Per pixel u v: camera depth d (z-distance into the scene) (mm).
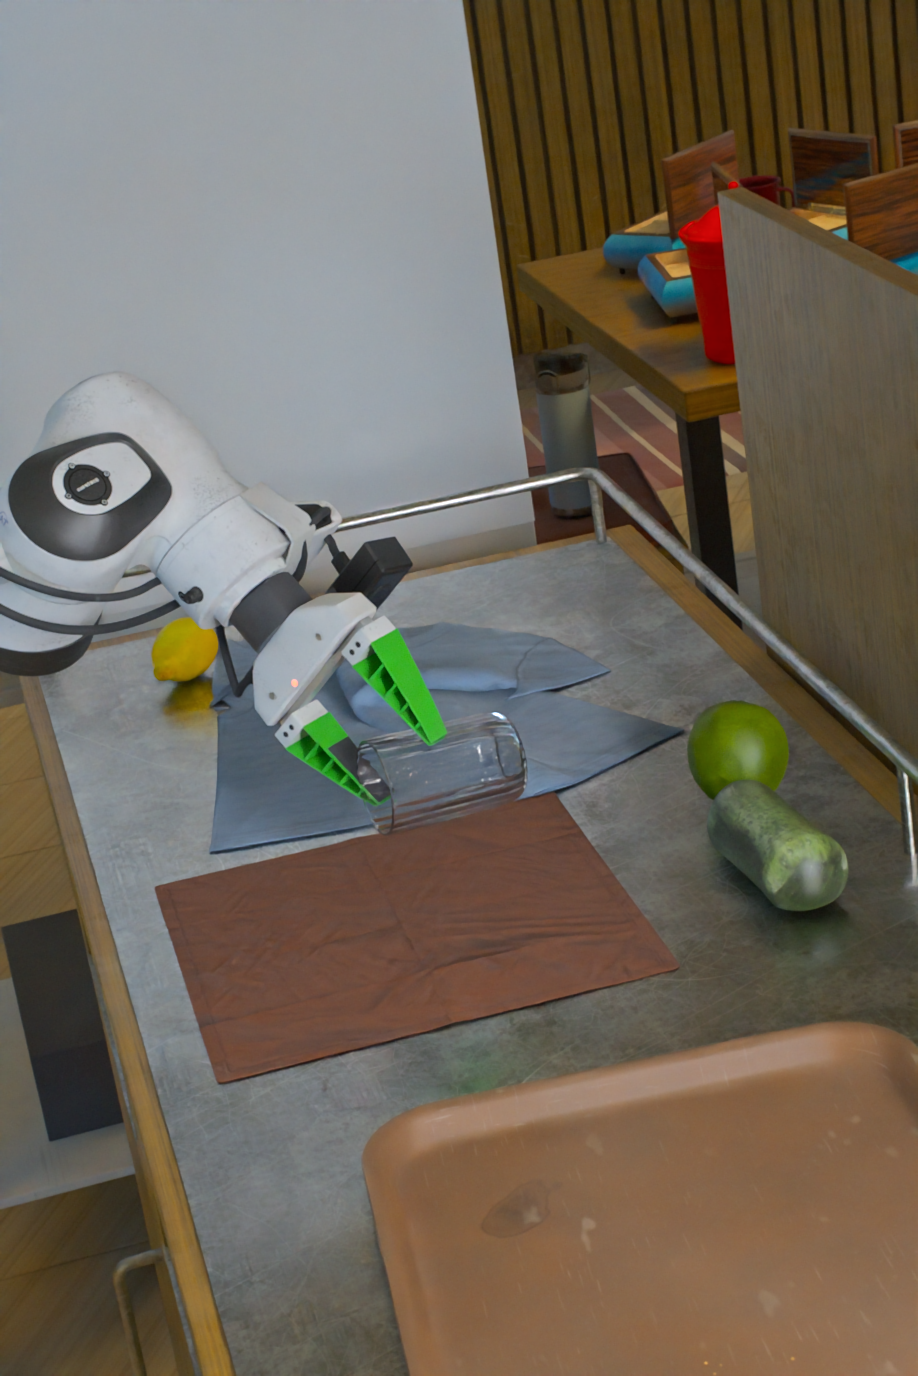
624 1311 1364
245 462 2727
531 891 1816
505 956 1735
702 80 6330
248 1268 1454
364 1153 1502
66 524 1730
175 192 2618
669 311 3992
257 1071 1645
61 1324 3192
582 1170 1488
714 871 1807
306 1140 1566
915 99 6471
